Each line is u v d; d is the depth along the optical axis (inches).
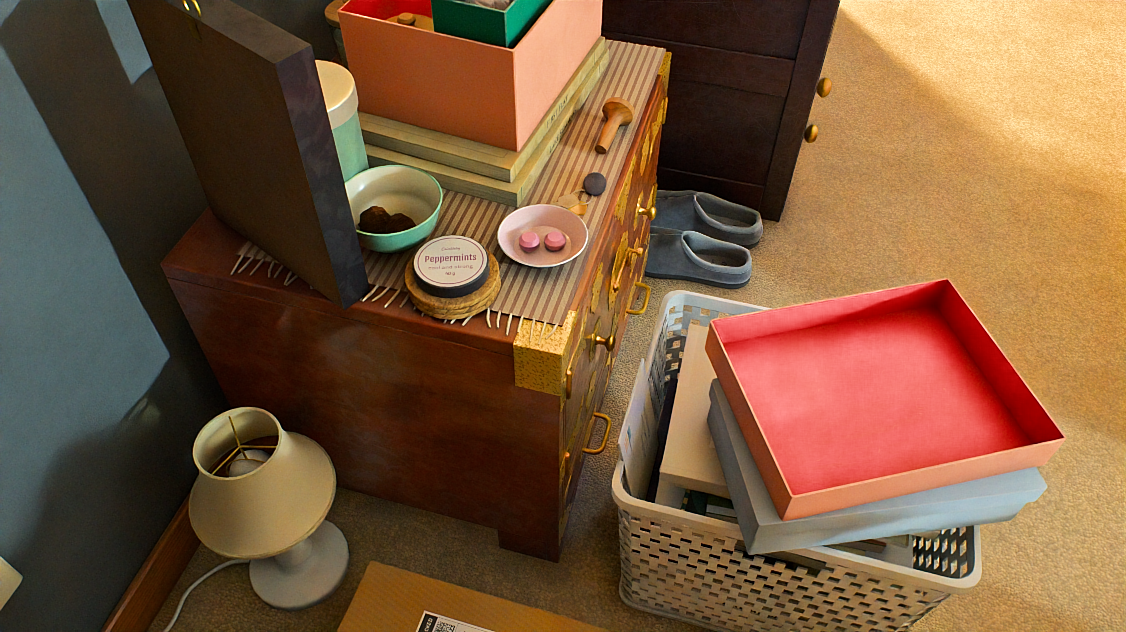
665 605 44.64
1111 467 51.92
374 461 44.54
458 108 38.11
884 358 37.13
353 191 36.68
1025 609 46.00
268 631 44.94
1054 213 67.28
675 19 56.49
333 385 39.91
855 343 37.68
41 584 37.02
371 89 39.32
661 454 43.83
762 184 64.39
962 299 37.12
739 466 33.64
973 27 85.83
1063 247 64.72
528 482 41.58
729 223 65.40
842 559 34.38
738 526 35.12
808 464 33.56
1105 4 89.05
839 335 37.98
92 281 36.10
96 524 39.72
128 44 35.20
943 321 38.58
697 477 36.64
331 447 44.73
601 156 41.29
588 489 50.68
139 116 36.72
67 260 34.48
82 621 40.24
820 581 37.07
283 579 45.93
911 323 38.48
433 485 44.68
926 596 35.34
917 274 62.71
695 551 40.62
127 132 36.23
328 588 45.98
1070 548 48.37
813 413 35.18
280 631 44.94
